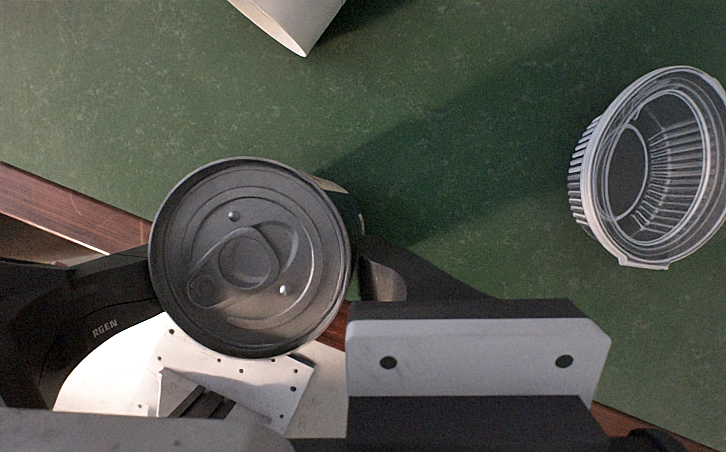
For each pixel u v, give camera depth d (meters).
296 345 0.106
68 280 0.089
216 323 0.108
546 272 0.198
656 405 0.201
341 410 0.452
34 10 0.201
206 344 0.106
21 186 0.211
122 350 0.463
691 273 0.193
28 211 0.212
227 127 0.201
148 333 0.459
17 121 0.208
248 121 0.200
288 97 0.197
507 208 0.196
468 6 0.188
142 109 0.203
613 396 0.202
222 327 0.108
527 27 0.187
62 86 0.204
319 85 0.196
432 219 0.199
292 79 0.196
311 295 0.105
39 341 0.080
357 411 0.052
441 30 0.189
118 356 0.464
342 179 0.200
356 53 0.193
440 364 0.052
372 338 0.051
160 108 0.202
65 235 0.212
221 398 0.444
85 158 0.207
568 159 0.191
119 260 0.104
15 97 0.207
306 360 0.449
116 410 0.471
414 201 0.198
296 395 0.444
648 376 0.199
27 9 0.202
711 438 0.200
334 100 0.196
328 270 0.104
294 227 0.104
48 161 0.209
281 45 0.195
